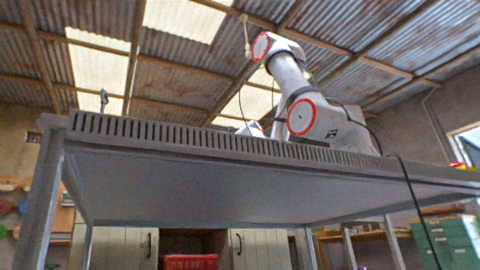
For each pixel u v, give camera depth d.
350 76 3.405
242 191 0.848
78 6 2.353
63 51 2.890
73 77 3.351
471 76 3.265
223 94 3.645
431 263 3.205
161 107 4.127
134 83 3.517
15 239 3.295
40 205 0.373
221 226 1.526
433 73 3.165
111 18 2.486
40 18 2.468
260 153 0.500
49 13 2.427
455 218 3.029
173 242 2.040
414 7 2.420
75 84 3.490
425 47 2.915
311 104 0.702
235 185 0.777
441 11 2.464
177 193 0.843
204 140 0.463
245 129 1.137
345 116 0.736
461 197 0.975
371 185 0.838
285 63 0.879
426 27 2.643
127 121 0.422
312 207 1.177
